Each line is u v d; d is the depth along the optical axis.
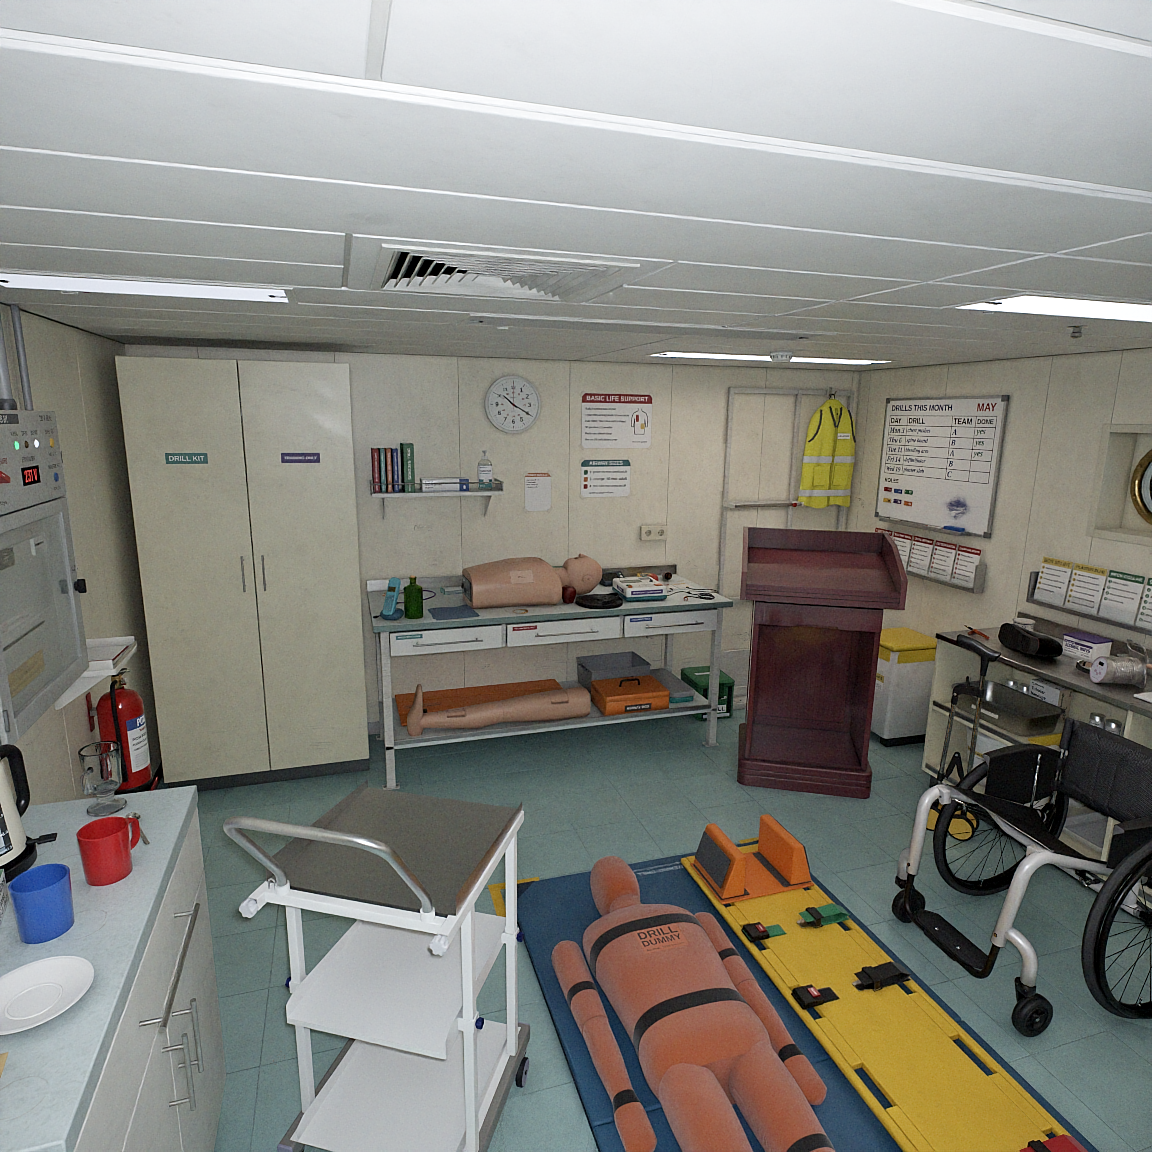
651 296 1.859
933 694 3.487
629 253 1.373
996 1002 2.270
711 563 4.536
